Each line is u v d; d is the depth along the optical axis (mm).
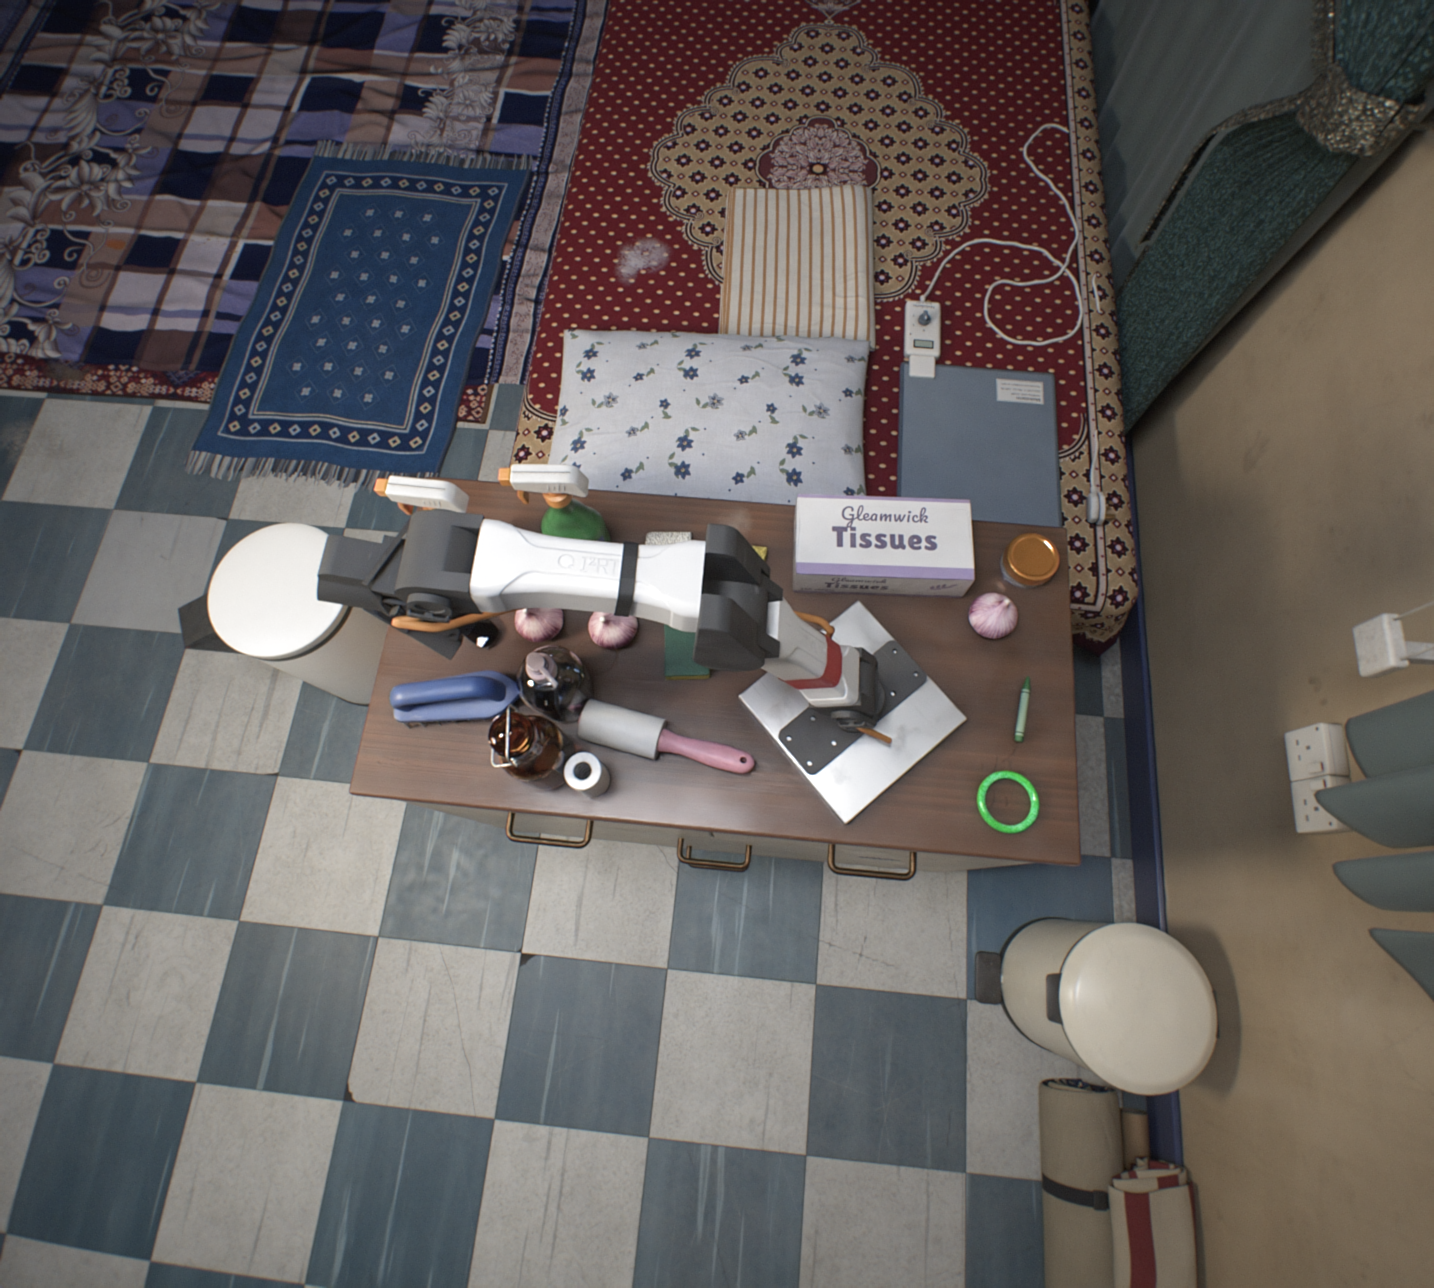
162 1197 1533
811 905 1695
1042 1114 1504
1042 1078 1583
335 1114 1577
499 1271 1489
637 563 654
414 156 2391
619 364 1517
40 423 2112
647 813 1033
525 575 645
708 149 1840
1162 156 1657
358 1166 1547
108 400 2132
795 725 1041
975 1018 1620
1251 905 1316
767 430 1454
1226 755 1425
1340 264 1228
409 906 1704
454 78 2502
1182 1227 1352
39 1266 1494
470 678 1010
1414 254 1080
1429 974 776
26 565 1977
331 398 2115
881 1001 1633
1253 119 1214
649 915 1693
